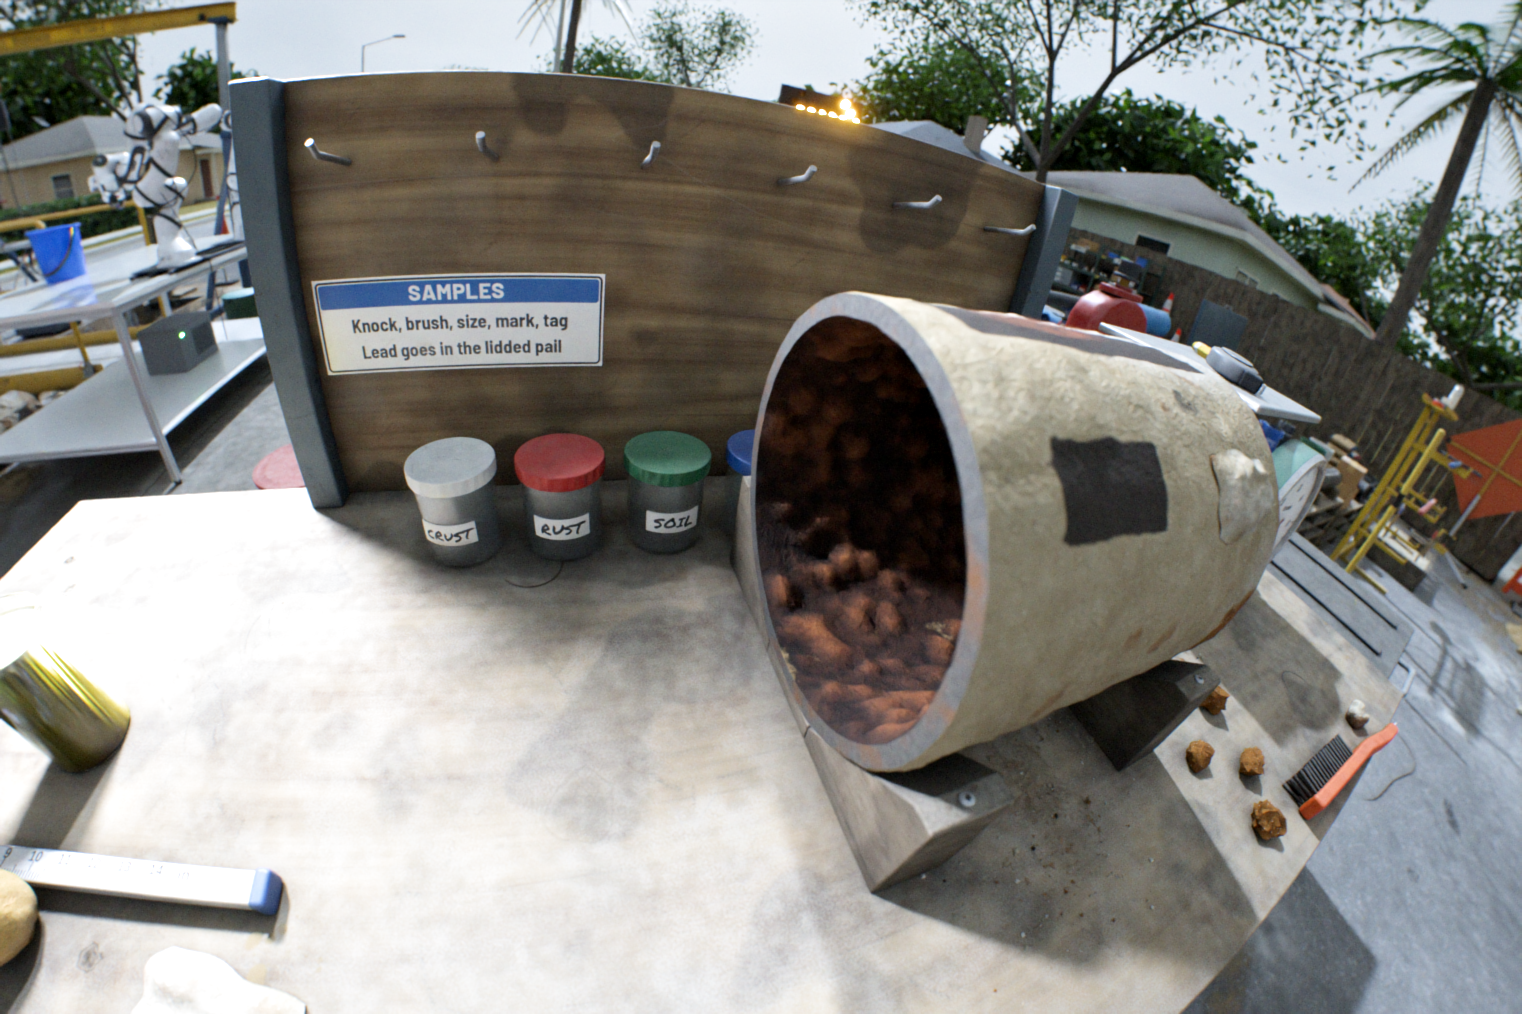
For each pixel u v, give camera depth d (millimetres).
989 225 586
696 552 545
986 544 188
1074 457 212
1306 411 547
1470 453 2926
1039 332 272
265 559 406
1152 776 368
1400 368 3891
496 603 436
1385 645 753
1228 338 4781
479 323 473
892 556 478
